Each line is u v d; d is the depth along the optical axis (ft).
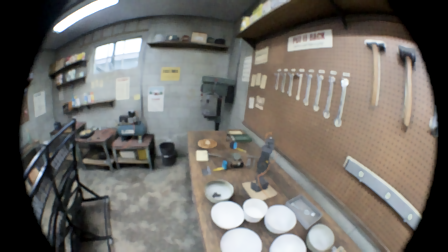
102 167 5.465
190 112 7.716
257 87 4.356
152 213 4.112
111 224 2.795
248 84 5.092
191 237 3.581
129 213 3.675
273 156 3.699
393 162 0.681
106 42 4.010
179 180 6.393
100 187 4.132
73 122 2.006
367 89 1.085
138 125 6.010
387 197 0.628
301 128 2.625
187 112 7.657
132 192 4.760
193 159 3.237
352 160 1.435
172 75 6.515
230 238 1.363
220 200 1.878
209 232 1.495
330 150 1.899
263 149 2.266
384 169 0.826
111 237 2.095
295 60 2.548
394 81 0.557
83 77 3.963
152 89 6.437
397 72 0.451
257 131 4.469
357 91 1.278
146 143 6.205
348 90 1.447
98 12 1.744
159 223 3.785
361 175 1.179
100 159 5.291
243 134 5.093
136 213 3.820
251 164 3.342
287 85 2.956
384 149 0.864
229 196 1.954
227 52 6.903
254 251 1.170
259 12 2.498
